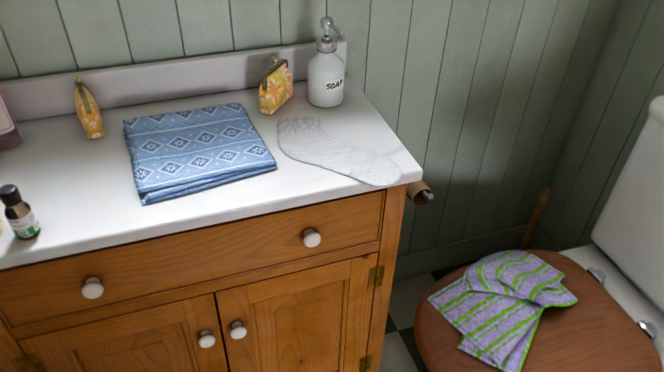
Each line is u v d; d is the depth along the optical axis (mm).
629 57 1271
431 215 1541
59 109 944
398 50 1141
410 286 1675
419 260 1658
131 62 963
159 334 931
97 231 727
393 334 1534
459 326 1016
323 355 1152
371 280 1027
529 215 1714
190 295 883
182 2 926
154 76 965
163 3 917
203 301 903
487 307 1046
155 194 778
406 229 1544
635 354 985
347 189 820
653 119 1030
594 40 1317
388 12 1075
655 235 1078
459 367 957
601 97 1378
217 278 880
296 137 908
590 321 1041
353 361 1207
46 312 802
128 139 874
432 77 1219
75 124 933
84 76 923
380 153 885
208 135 902
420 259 1656
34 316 799
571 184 1549
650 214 1080
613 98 1341
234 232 828
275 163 844
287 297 988
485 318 1026
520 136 1452
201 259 841
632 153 1097
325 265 953
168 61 968
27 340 823
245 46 1017
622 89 1309
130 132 880
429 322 1033
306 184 817
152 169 819
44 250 702
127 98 974
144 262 804
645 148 1060
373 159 864
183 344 973
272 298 966
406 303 1622
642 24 1220
